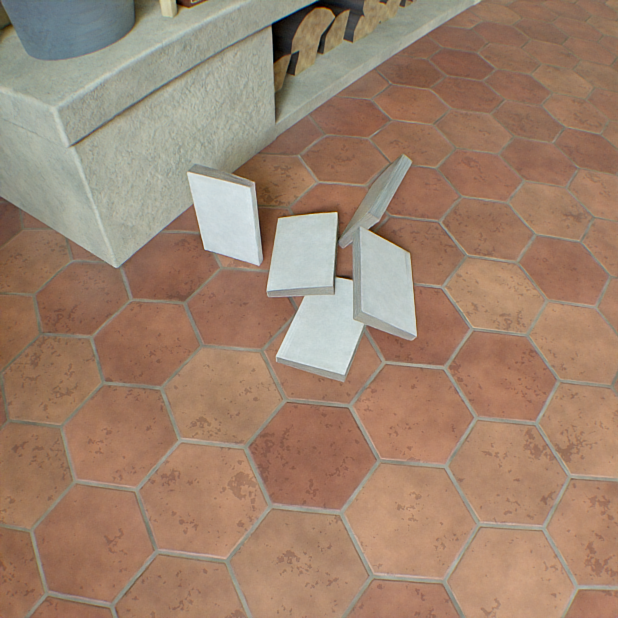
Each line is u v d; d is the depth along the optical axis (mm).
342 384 825
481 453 775
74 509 726
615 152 1133
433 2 1413
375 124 1136
